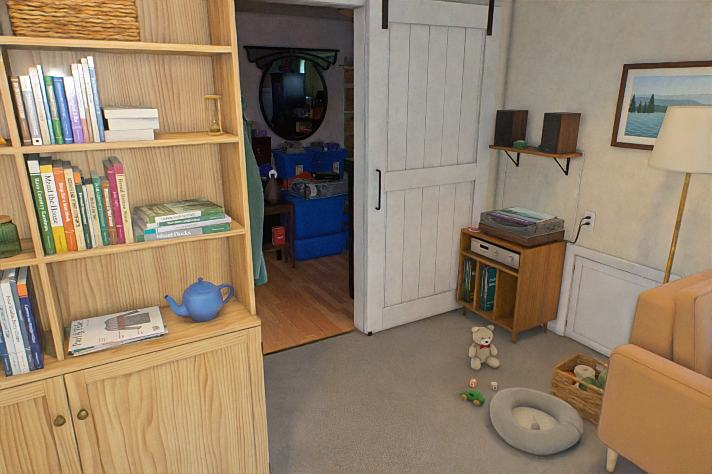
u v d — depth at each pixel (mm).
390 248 3227
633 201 2766
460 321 3517
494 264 3201
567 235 3172
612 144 2798
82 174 1454
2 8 1404
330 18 6285
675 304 1905
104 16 1341
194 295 1693
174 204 1707
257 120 6152
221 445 1812
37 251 1389
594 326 3114
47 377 1443
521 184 3432
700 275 2161
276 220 4602
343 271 4452
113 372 1536
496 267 3187
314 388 2743
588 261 3072
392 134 3001
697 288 1914
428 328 3416
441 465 2194
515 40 3292
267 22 5904
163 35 1622
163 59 1640
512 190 3510
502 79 3392
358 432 2399
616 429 2037
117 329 1631
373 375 2865
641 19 2586
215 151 1804
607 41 2757
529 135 3310
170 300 1670
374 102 2866
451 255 3529
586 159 2975
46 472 1520
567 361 2656
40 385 1440
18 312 1385
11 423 1433
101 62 1555
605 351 3068
